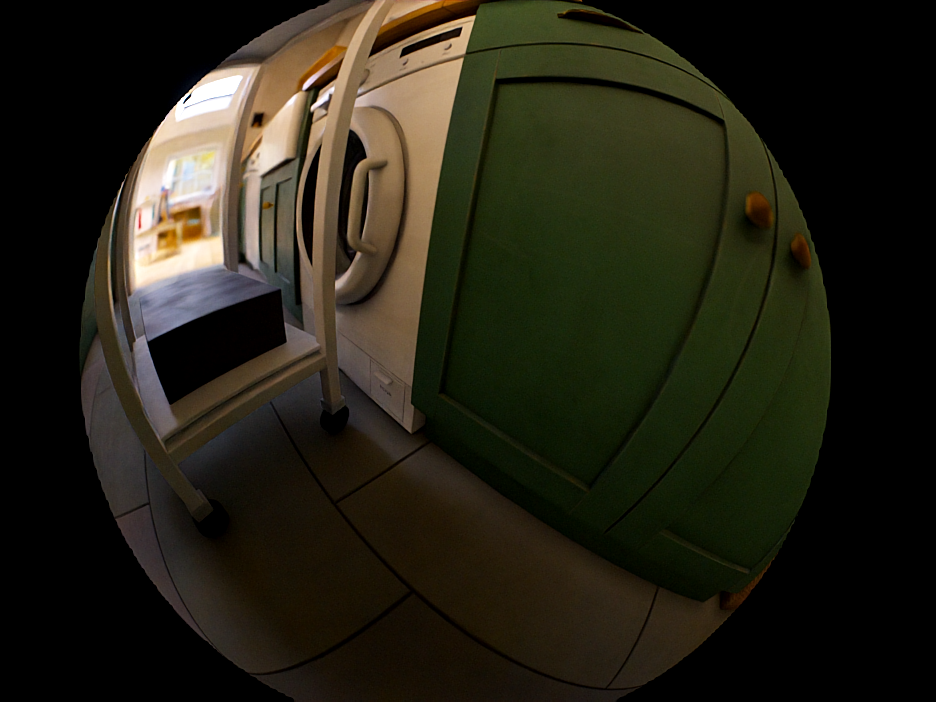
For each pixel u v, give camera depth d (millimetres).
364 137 330
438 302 371
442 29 202
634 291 215
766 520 112
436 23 201
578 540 384
